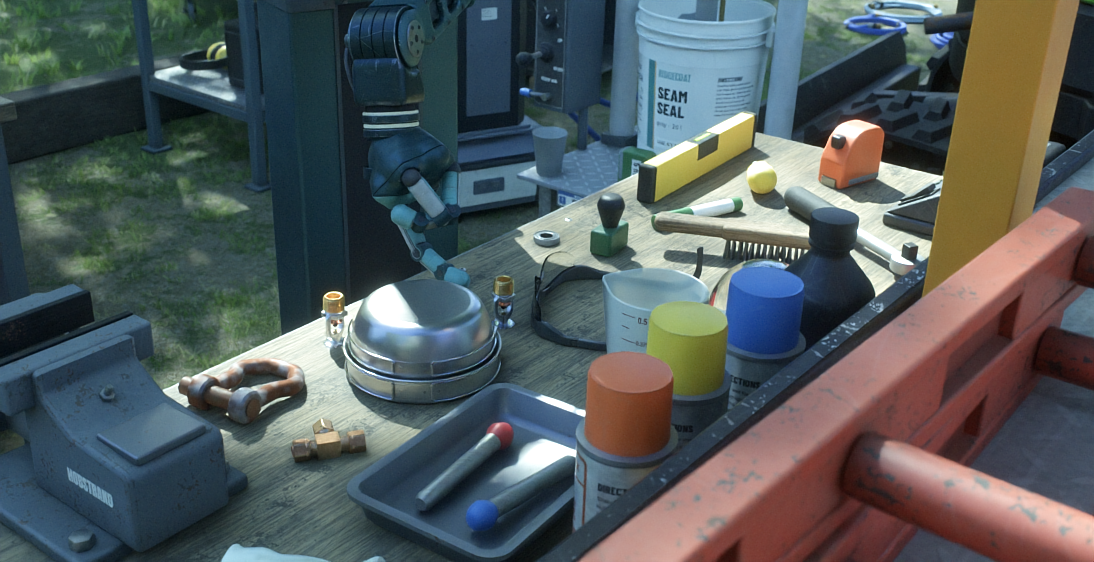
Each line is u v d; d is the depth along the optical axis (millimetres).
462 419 1037
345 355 1127
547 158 2687
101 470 872
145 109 4007
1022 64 788
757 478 485
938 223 857
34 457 935
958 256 856
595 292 1326
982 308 632
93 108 4073
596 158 2831
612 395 742
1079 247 754
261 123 3692
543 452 1032
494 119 3473
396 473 972
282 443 1040
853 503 561
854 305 950
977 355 681
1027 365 769
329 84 1504
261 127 3696
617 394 741
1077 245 749
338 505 962
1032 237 718
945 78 4203
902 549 638
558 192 2663
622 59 2826
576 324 1255
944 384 651
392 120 1248
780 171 1693
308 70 1482
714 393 831
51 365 904
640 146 2776
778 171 1693
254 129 3680
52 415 895
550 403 1053
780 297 867
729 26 2550
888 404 559
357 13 1247
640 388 743
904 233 1501
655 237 1469
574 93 2794
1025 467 715
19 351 984
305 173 1531
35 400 902
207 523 937
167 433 889
